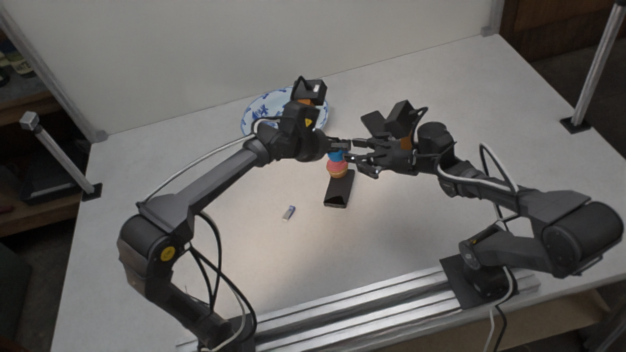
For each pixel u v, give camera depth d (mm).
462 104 1403
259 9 1387
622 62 2459
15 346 1704
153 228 646
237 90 1587
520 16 2321
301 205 1242
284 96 1513
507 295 883
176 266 1176
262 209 1256
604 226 576
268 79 1581
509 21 2341
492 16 1578
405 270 1057
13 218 1990
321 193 1258
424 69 1553
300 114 811
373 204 1202
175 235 643
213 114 1585
